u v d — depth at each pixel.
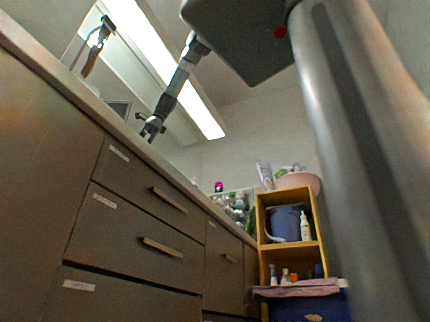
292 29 0.415
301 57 0.366
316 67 0.330
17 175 0.458
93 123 0.643
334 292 0.903
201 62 2.387
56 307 0.472
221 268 1.138
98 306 0.549
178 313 0.793
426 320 0.165
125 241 0.657
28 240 0.452
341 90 0.288
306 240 1.464
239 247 1.399
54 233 0.496
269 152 2.281
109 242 0.610
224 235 1.246
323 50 0.335
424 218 0.188
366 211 0.216
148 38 1.743
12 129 0.467
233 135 2.560
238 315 1.214
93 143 0.629
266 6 0.563
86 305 0.525
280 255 1.601
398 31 1.865
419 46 1.610
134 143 0.723
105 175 0.643
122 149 0.719
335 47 0.323
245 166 2.303
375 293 0.188
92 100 0.613
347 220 0.225
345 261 0.219
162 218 0.822
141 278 0.681
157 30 1.700
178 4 1.966
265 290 1.007
